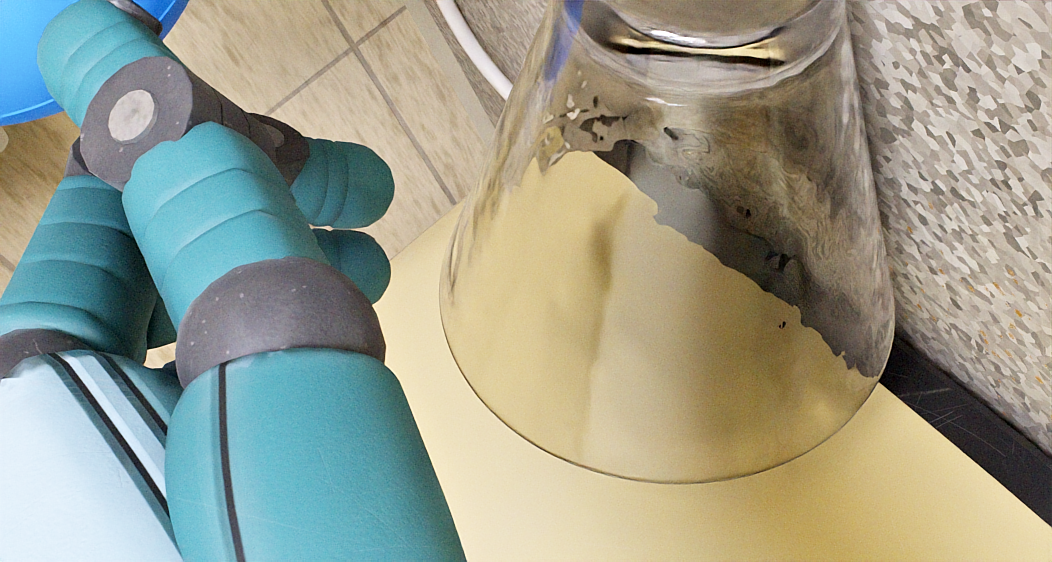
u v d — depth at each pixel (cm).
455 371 36.3
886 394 31.5
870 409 31.4
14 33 27.8
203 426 11.2
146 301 14.3
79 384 11.9
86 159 13.7
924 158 25.5
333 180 17.7
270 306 11.9
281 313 11.9
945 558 29.0
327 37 52.6
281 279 12.1
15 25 27.7
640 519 31.9
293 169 17.3
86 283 13.5
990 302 27.7
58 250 13.8
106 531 10.7
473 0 46.5
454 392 35.9
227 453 10.9
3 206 48.8
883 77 24.6
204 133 13.3
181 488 11.0
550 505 33.0
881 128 26.2
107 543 10.6
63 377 11.9
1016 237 24.6
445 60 56.4
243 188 12.9
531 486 33.5
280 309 11.9
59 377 11.9
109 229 14.3
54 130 48.2
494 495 33.7
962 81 22.3
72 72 14.3
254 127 14.3
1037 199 23.0
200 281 12.4
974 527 29.2
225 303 12.1
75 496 10.9
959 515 29.4
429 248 40.0
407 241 61.7
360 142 56.6
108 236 14.2
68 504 10.9
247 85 51.7
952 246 27.3
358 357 11.9
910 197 27.3
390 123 57.0
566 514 32.7
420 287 38.8
